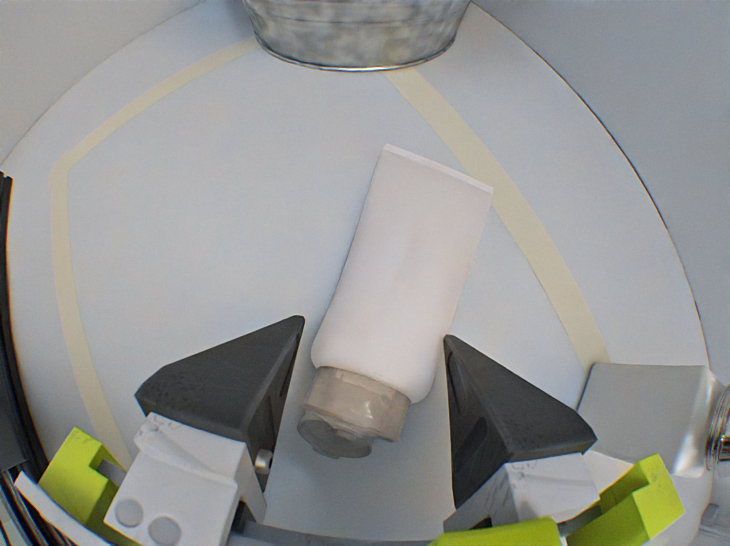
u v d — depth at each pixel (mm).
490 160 185
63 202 171
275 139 184
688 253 164
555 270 168
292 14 149
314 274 164
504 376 77
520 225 174
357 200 175
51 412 130
